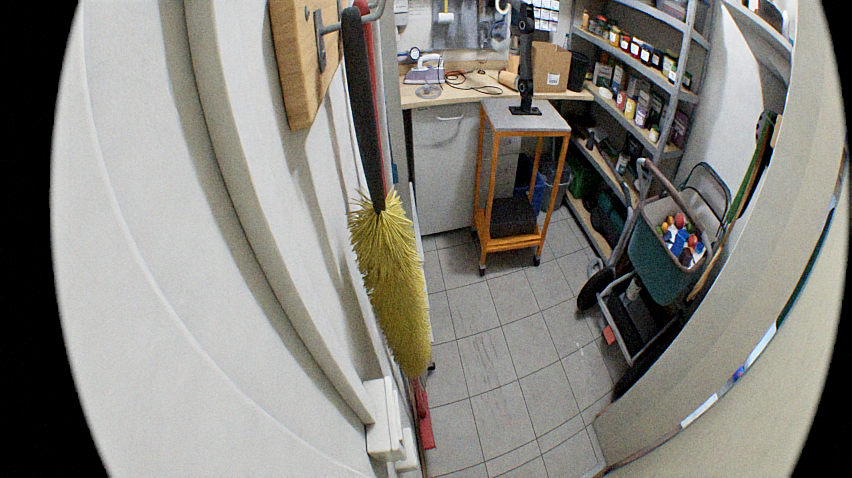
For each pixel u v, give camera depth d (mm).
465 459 1020
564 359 1351
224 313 71
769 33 176
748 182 393
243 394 62
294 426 105
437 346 1436
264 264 107
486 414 1174
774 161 228
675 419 539
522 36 1204
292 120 158
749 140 685
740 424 153
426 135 1563
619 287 1423
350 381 191
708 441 249
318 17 171
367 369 336
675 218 1148
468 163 1739
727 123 848
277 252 106
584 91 1725
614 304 1352
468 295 1673
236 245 88
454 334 1489
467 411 1187
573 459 959
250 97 84
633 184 1593
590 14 1796
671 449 443
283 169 150
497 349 1423
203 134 66
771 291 228
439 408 1197
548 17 1591
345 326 264
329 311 217
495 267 1825
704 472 173
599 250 1800
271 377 97
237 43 70
